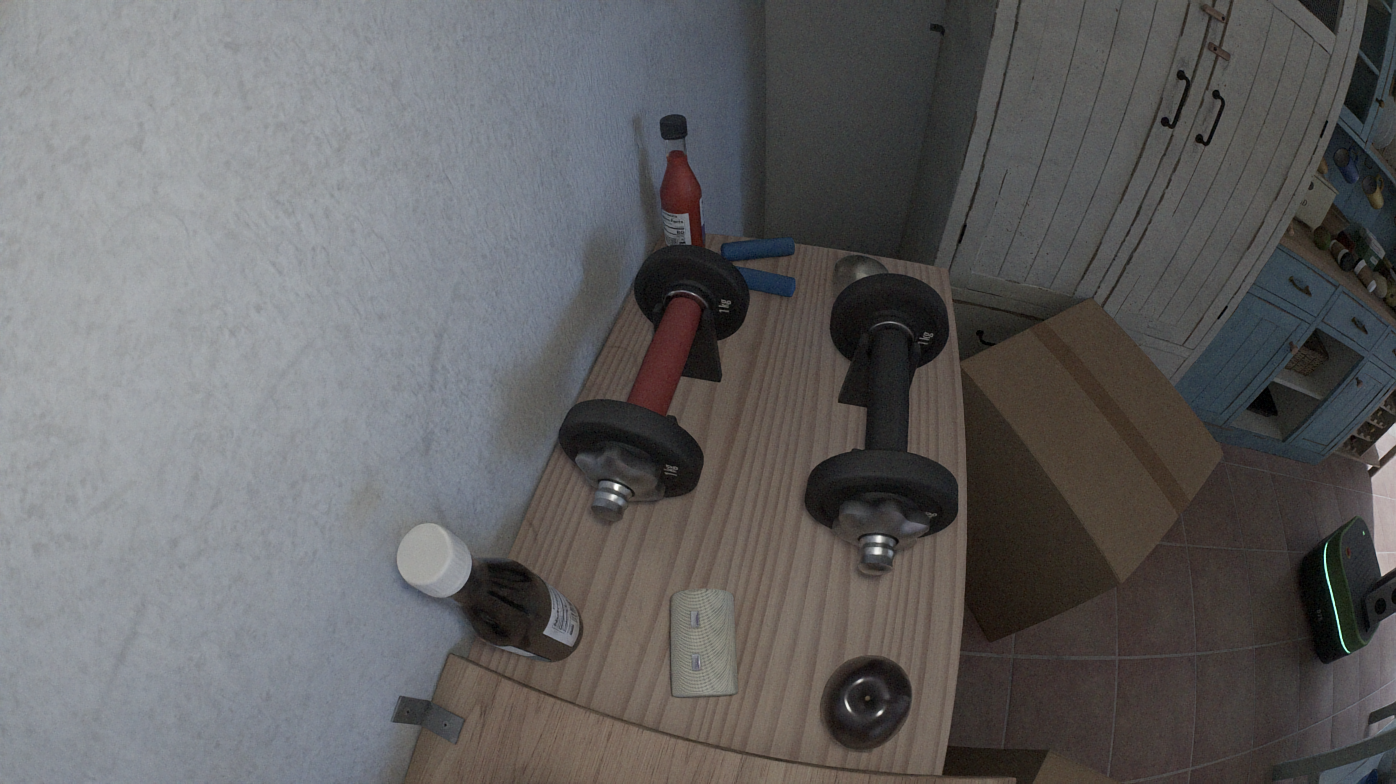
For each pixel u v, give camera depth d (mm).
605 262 504
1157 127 583
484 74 257
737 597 362
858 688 265
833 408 460
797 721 301
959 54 826
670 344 391
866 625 339
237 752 126
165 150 90
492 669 333
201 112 100
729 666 299
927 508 297
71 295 66
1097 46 536
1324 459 962
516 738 279
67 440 69
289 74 133
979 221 922
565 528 405
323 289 189
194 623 121
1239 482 1070
